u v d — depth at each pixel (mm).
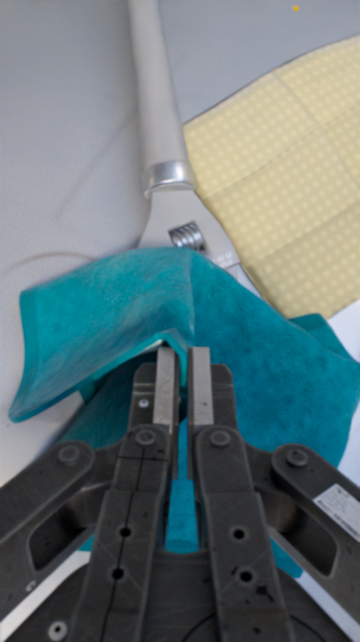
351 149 298
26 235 267
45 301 243
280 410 242
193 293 246
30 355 240
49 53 299
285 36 319
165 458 134
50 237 268
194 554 115
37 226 269
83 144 284
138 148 287
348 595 123
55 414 243
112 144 286
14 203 271
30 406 208
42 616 103
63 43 302
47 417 242
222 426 143
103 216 274
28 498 124
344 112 305
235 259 261
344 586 123
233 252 261
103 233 271
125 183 280
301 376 242
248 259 273
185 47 309
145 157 265
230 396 160
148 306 209
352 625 230
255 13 321
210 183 284
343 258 279
